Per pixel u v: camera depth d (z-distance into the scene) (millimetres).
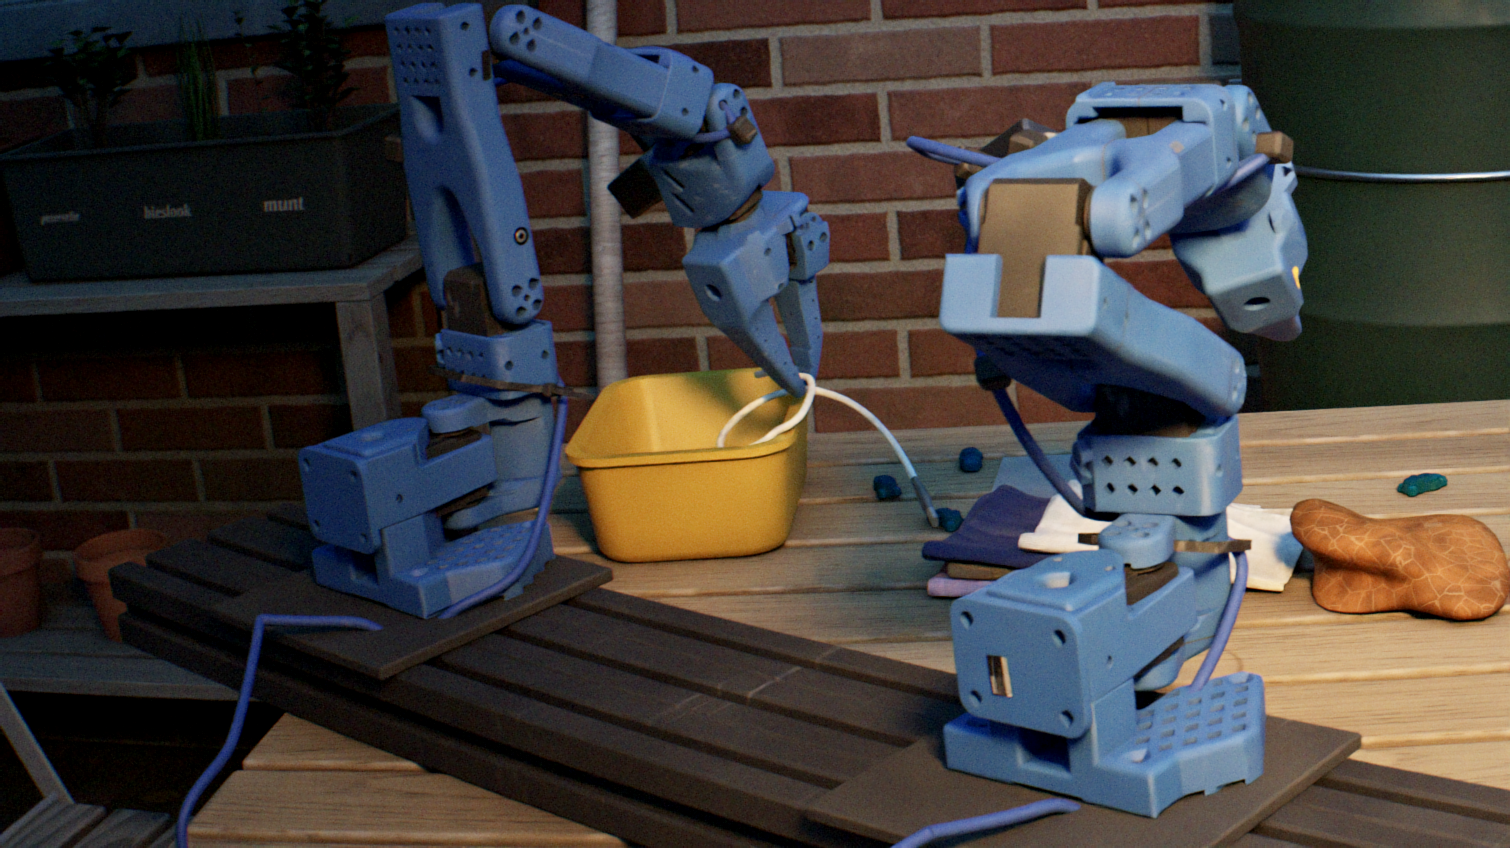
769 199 1133
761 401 1186
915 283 2388
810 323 1156
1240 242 888
